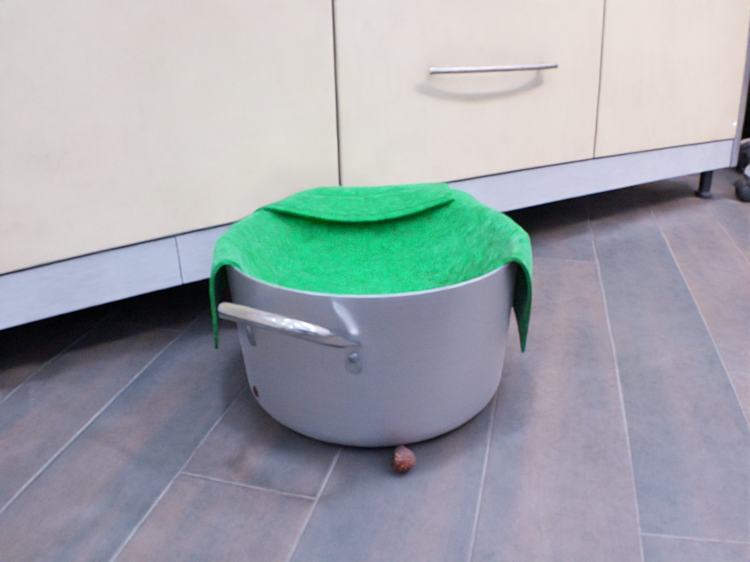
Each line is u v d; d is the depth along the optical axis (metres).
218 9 0.720
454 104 0.947
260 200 0.848
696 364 0.778
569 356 0.810
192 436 0.680
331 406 0.618
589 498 0.573
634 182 1.249
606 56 1.070
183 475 0.621
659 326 0.875
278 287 0.574
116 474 0.622
